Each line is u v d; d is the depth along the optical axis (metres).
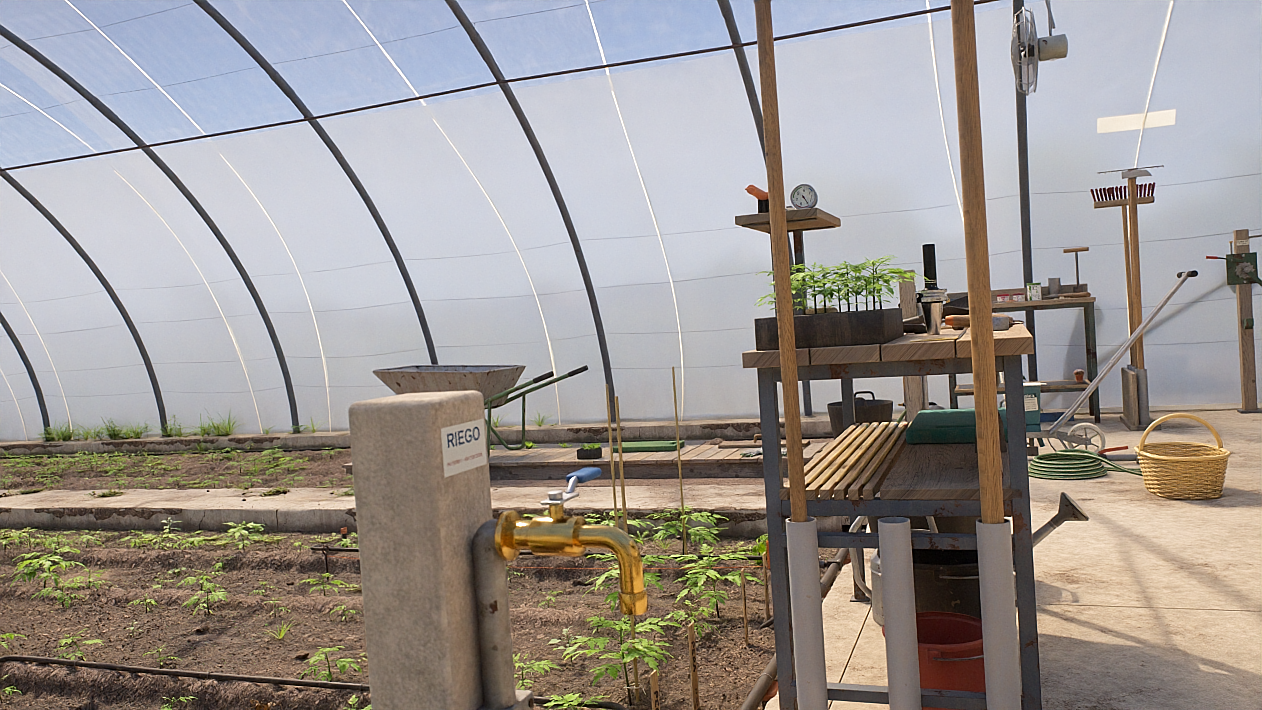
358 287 8.326
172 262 8.709
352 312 8.492
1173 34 5.420
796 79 6.104
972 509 1.700
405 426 0.793
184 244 8.512
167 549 4.674
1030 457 4.955
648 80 6.299
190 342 9.237
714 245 7.179
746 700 2.255
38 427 10.274
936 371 1.708
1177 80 5.624
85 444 9.671
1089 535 3.303
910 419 4.596
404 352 8.521
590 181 7.075
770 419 1.815
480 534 0.812
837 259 6.976
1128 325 6.547
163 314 9.161
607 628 2.996
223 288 8.757
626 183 7.012
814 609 1.709
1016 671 1.604
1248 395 6.015
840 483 1.833
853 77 6.011
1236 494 3.774
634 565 0.770
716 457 5.723
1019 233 6.517
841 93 6.120
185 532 5.156
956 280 6.792
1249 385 6.010
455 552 0.805
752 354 1.786
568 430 7.825
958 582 2.085
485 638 0.814
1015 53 5.114
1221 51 5.451
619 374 7.913
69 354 9.791
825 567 3.553
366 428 0.806
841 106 6.195
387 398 0.834
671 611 3.002
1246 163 5.879
